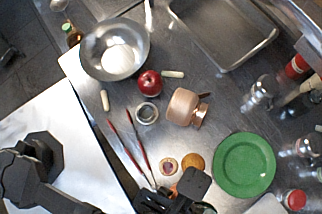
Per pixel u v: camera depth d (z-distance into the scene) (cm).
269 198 60.9
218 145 65.8
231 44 75.5
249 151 64.5
